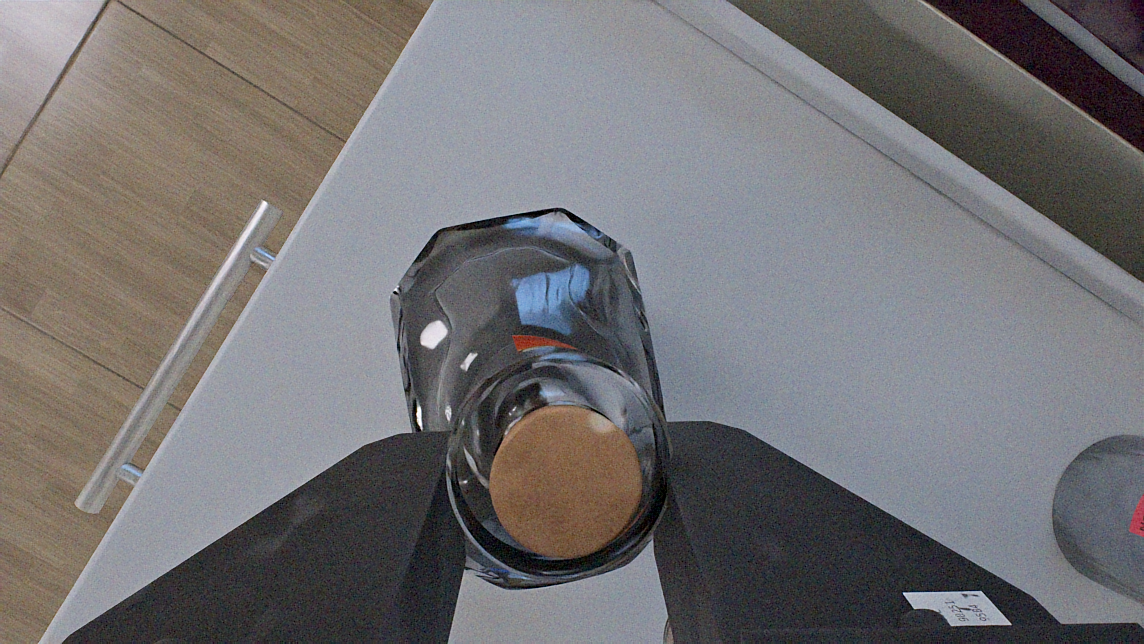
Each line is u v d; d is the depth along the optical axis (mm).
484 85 335
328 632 83
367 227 333
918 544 97
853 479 357
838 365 354
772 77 341
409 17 1156
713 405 350
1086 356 364
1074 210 422
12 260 1124
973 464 361
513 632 347
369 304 335
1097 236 434
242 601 90
